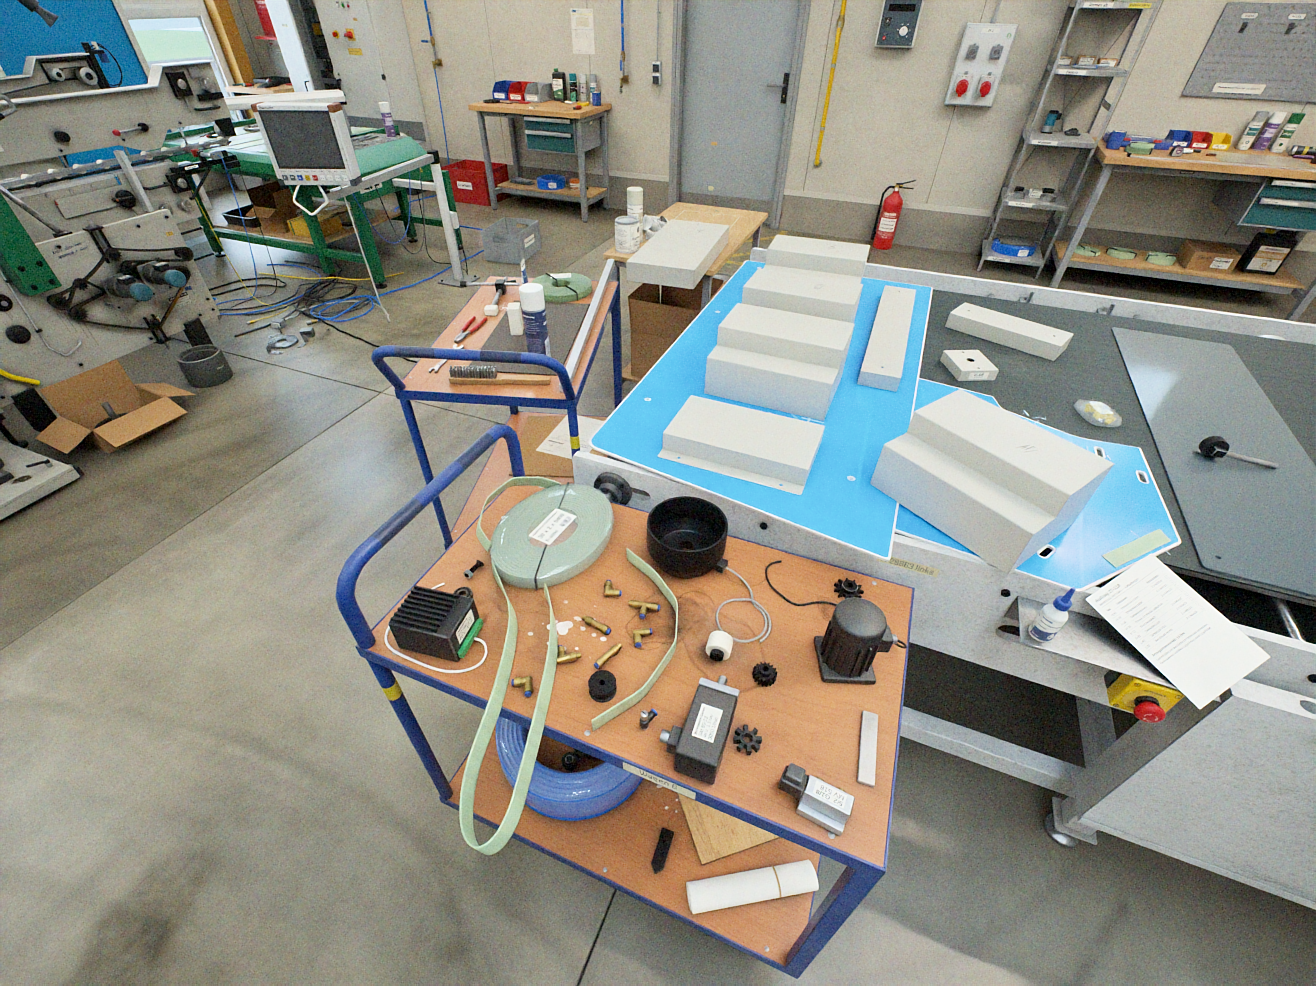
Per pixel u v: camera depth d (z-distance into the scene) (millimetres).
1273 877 1116
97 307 2839
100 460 2657
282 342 3548
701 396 1455
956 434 1077
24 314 2604
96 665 1856
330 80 5974
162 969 1283
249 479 2560
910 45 4115
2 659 1870
